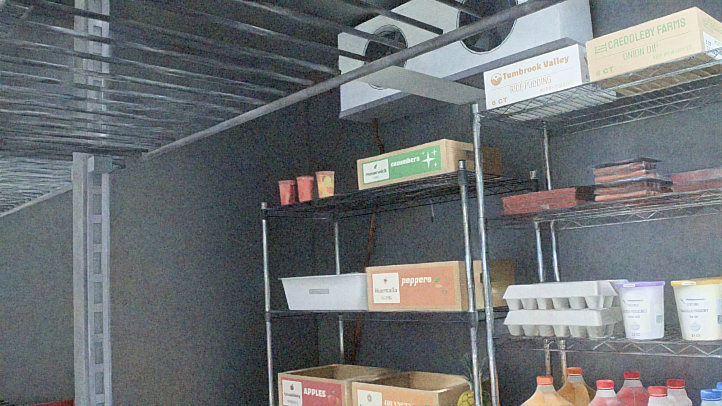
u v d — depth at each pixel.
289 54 2.977
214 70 2.885
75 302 0.549
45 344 2.260
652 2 1.980
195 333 2.667
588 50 1.641
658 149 1.952
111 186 2.498
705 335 1.437
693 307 1.450
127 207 2.532
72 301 2.343
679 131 1.908
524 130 2.307
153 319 2.550
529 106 1.839
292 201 2.649
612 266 2.046
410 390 2.064
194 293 2.687
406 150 2.115
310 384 2.434
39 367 2.236
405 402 2.078
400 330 2.711
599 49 1.618
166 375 2.558
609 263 2.054
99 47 0.569
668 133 1.932
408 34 2.389
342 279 2.353
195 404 2.627
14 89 0.375
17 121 0.447
